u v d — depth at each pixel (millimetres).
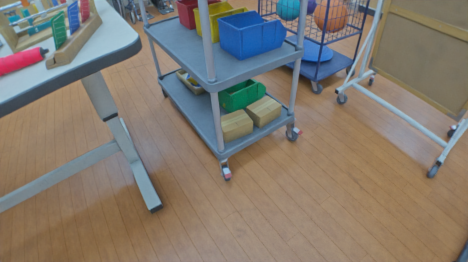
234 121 1028
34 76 385
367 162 1098
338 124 1298
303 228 896
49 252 830
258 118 1054
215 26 932
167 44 1008
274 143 1225
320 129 1278
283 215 943
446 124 1247
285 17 1373
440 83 967
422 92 1076
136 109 1497
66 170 916
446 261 714
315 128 1286
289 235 880
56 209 985
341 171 1074
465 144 1119
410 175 1017
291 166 1116
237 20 900
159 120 1404
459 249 736
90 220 949
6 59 391
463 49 813
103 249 856
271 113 1076
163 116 1428
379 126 1269
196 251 855
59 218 951
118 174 1131
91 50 433
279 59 828
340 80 1614
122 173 1135
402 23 1008
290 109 1104
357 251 803
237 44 816
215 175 1105
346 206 945
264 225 918
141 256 841
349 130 1260
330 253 813
